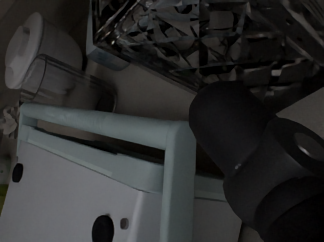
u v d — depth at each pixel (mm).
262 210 67
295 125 77
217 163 81
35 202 272
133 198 178
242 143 74
